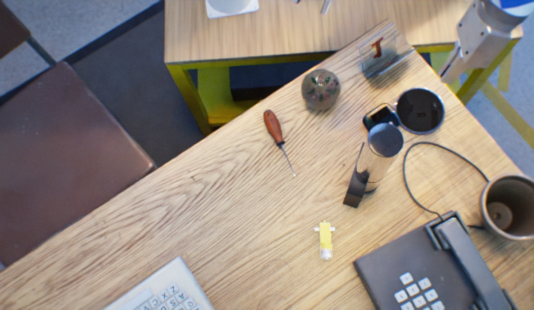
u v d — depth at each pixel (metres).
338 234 0.941
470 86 1.491
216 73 1.708
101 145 1.287
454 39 1.228
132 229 0.964
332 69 1.042
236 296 0.917
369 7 1.267
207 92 1.689
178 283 0.908
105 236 0.963
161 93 1.861
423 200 0.952
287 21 1.267
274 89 1.597
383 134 0.738
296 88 1.033
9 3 2.017
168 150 1.793
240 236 0.949
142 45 1.925
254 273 0.928
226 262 0.936
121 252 0.952
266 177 0.981
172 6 1.298
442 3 1.260
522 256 0.912
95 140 1.292
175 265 0.918
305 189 0.970
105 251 0.954
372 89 1.024
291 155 0.991
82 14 1.984
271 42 1.252
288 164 0.986
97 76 1.895
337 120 1.008
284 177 0.979
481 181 0.957
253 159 0.993
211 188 0.980
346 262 0.925
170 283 0.909
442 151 0.978
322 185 0.970
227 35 1.264
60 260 0.954
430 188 0.958
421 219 0.941
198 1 1.298
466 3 1.256
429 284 0.859
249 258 0.936
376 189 0.962
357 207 0.944
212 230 0.955
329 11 1.270
